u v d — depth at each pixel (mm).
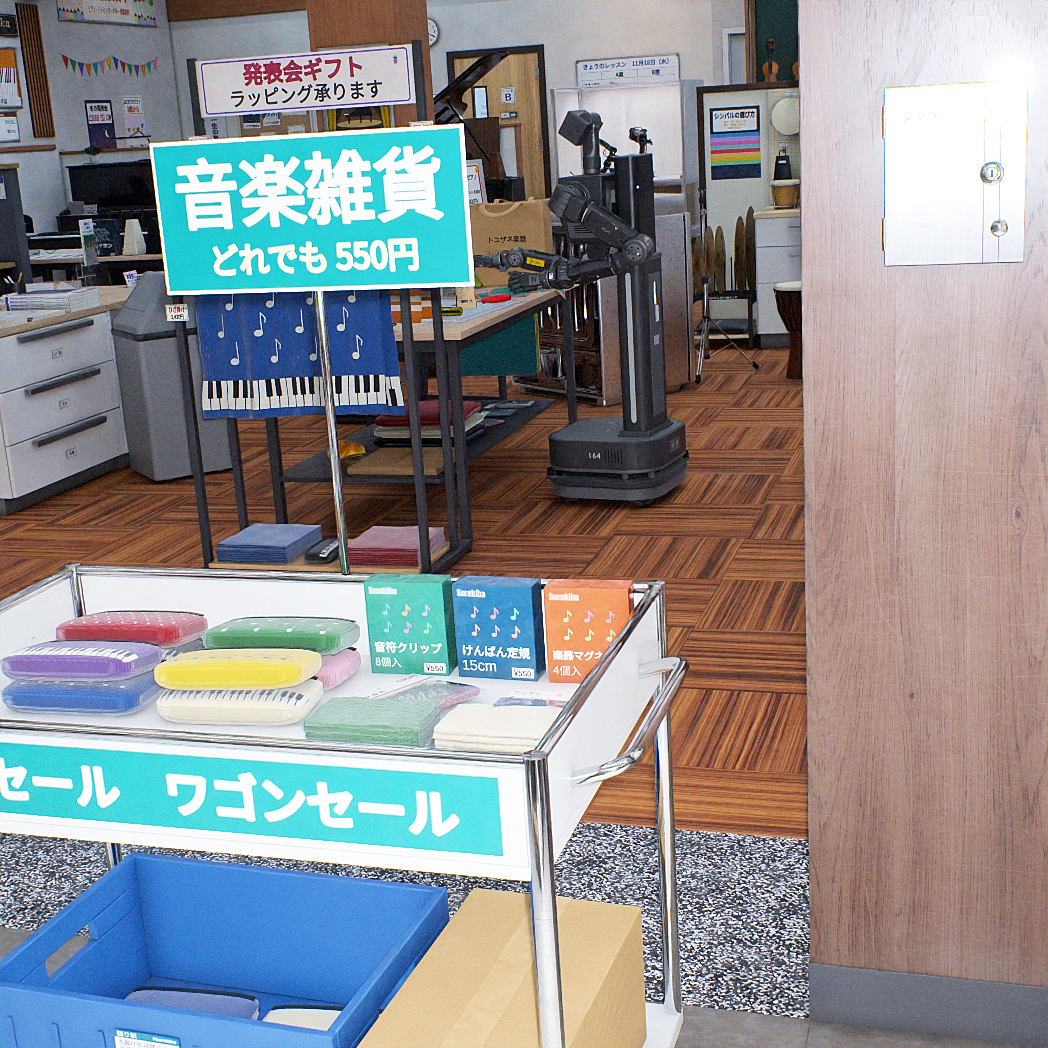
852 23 1948
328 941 2137
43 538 5561
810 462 2116
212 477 6390
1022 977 2228
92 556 5274
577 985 1847
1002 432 2029
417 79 4556
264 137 1956
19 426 5915
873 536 2118
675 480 5574
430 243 1928
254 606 2158
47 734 1619
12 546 5476
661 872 2071
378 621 2031
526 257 5780
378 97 4616
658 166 15549
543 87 16168
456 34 16302
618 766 1569
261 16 16885
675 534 5087
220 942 2202
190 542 5376
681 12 15563
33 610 2142
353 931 2118
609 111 15549
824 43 1964
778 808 3060
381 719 1741
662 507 5444
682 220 7471
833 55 1965
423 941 1988
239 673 1882
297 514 5676
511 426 5925
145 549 5321
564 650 1962
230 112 4769
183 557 5188
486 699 1936
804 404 2097
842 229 2020
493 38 16197
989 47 1909
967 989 2255
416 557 4717
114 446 6555
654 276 5393
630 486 5400
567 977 1866
